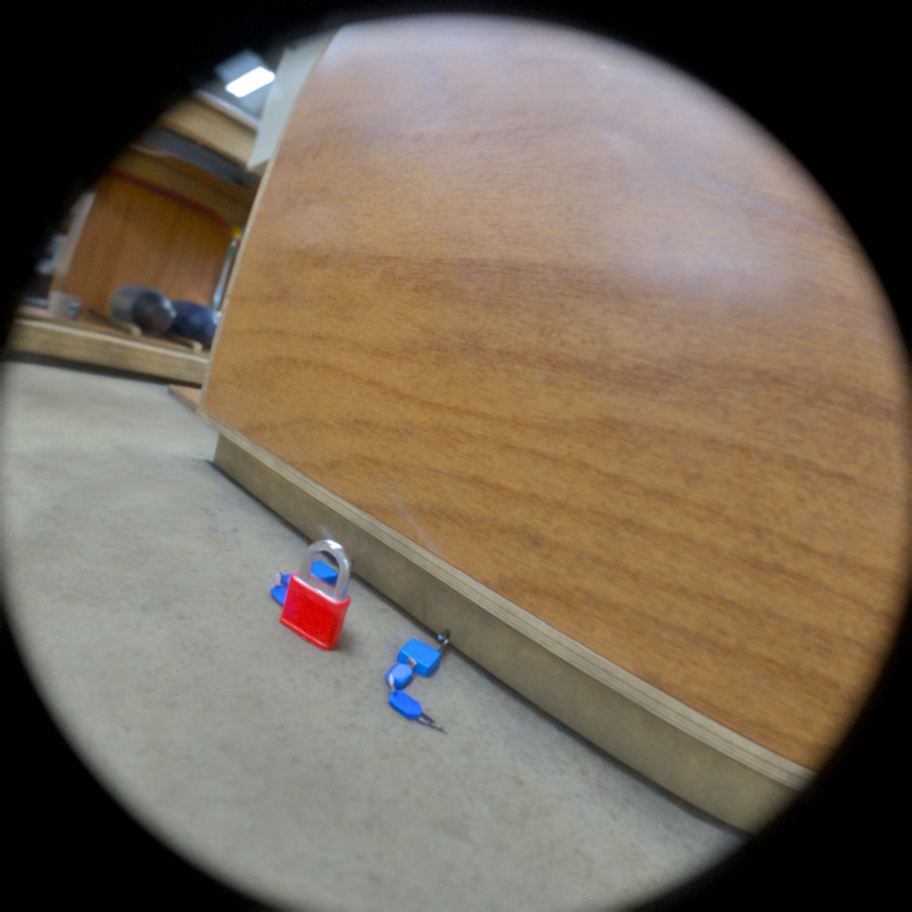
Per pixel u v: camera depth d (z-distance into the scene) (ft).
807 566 0.708
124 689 0.703
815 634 0.692
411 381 1.251
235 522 1.576
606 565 0.922
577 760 0.952
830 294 0.687
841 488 0.681
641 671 0.869
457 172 1.183
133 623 0.877
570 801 0.819
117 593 0.946
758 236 0.759
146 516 1.358
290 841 0.563
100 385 2.849
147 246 4.973
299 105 1.707
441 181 1.216
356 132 1.456
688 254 0.838
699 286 0.827
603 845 0.721
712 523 0.807
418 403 1.233
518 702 1.111
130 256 4.857
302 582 1.065
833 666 0.667
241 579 1.226
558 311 1.002
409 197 1.285
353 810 0.658
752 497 0.768
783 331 0.739
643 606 0.874
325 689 0.923
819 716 0.669
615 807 0.830
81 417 2.042
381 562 1.447
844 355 0.677
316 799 0.654
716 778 0.855
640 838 0.755
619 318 0.921
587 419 0.956
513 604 1.045
